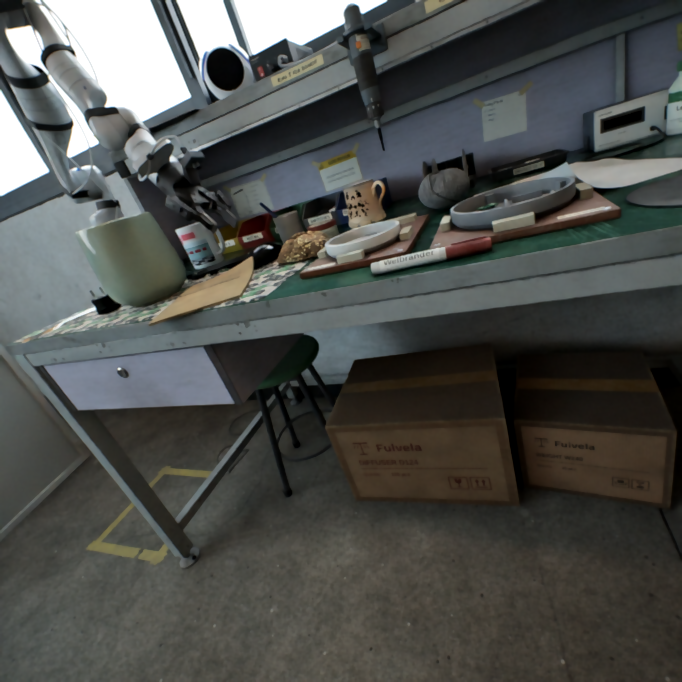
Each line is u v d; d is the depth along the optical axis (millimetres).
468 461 897
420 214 739
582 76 818
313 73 772
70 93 762
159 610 969
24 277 1908
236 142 1140
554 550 818
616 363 952
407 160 1010
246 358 653
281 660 785
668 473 783
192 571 1044
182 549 1045
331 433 975
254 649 819
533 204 411
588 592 733
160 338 604
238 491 1271
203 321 551
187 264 1168
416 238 537
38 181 1620
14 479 1513
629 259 335
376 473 1005
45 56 745
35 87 832
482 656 693
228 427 1656
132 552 1172
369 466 999
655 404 802
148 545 1179
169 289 705
